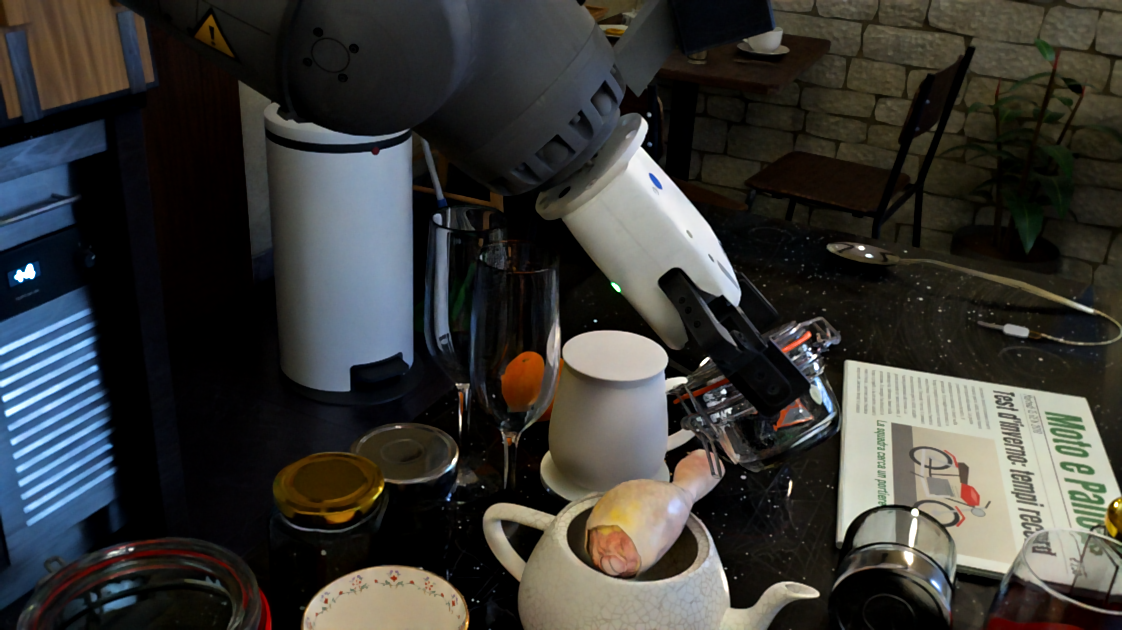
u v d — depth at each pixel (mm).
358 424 2638
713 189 3801
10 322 1783
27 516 1912
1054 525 813
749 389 597
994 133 3321
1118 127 3166
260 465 2460
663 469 849
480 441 886
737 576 750
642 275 559
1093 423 953
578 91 524
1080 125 3004
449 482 725
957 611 730
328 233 2551
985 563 768
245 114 3108
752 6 517
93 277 1918
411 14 455
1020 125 3290
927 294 1204
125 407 2062
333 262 2583
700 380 630
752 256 1275
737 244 1307
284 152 2499
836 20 3407
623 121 590
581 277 3503
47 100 1599
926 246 3546
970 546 785
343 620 626
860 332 1108
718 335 539
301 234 2566
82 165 1839
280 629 680
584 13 538
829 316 1138
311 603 603
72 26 1618
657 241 552
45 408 1889
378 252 2614
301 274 2614
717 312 580
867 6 3350
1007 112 3189
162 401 2042
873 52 3394
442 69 474
